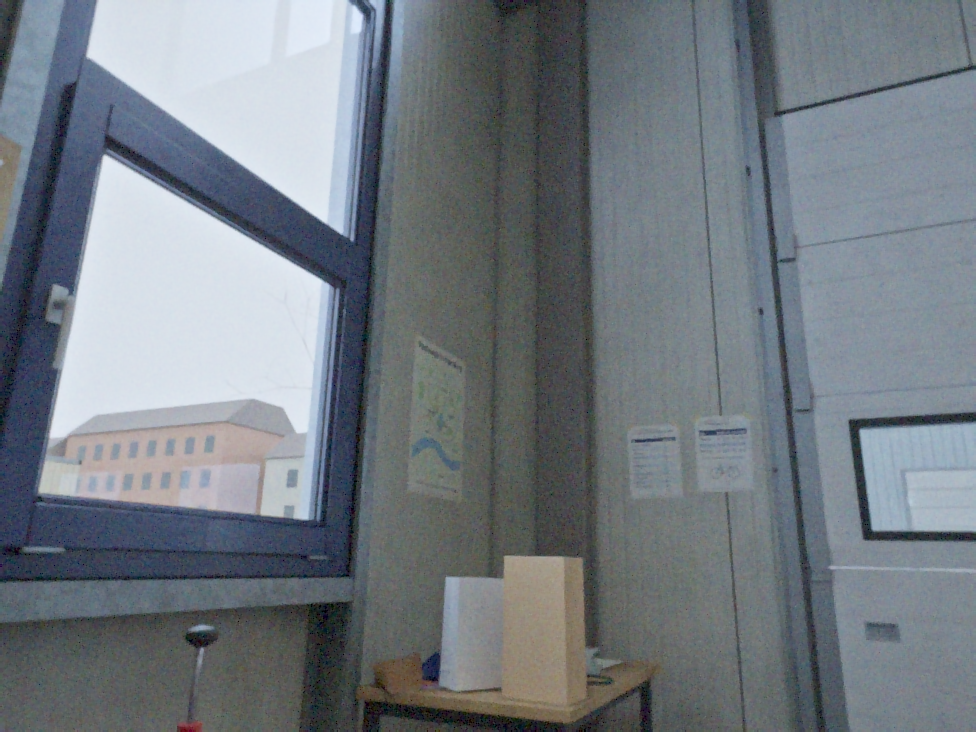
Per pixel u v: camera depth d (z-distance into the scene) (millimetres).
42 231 1234
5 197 1138
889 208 2615
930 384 2412
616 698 2072
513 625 1782
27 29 1230
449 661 1856
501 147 3562
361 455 2014
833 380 2544
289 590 1688
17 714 1239
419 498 2537
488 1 3652
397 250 2565
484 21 3571
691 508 2719
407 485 2465
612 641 2719
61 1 1294
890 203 2618
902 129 2668
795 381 2580
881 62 2850
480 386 3104
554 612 1734
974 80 2604
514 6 3721
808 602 2442
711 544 2655
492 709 1694
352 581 1914
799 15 3053
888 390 2462
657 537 2745
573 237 3135
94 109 1341
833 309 2607
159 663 1502
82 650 1353
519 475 3061
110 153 1391
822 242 2686
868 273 2586
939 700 2185
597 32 3491
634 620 2703
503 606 1930
